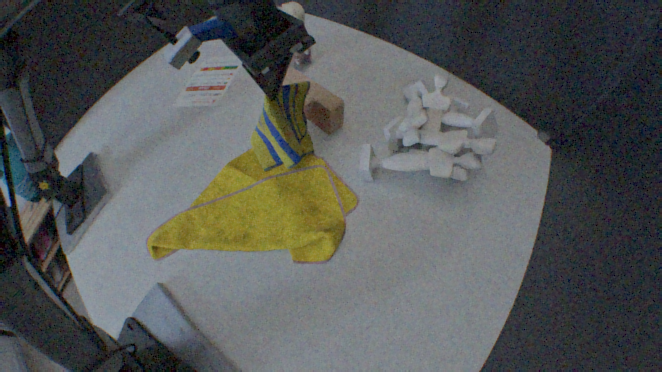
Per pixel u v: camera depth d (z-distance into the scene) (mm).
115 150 435
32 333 52
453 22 460
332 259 358
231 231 364
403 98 517
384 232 379
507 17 363
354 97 510
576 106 375
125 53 525
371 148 388
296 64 561
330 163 432
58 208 337
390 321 318
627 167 191
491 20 394
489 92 540
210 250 353
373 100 508
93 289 291
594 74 296
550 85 400
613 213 195
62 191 299
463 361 287
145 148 438
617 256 159
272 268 347
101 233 344
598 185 252
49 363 573
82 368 92
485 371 265
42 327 62
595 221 229
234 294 325
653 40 128
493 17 385
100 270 311
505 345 270
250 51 222
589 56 281
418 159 366
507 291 335
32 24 177
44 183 242
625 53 199
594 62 280
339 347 300
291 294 332
